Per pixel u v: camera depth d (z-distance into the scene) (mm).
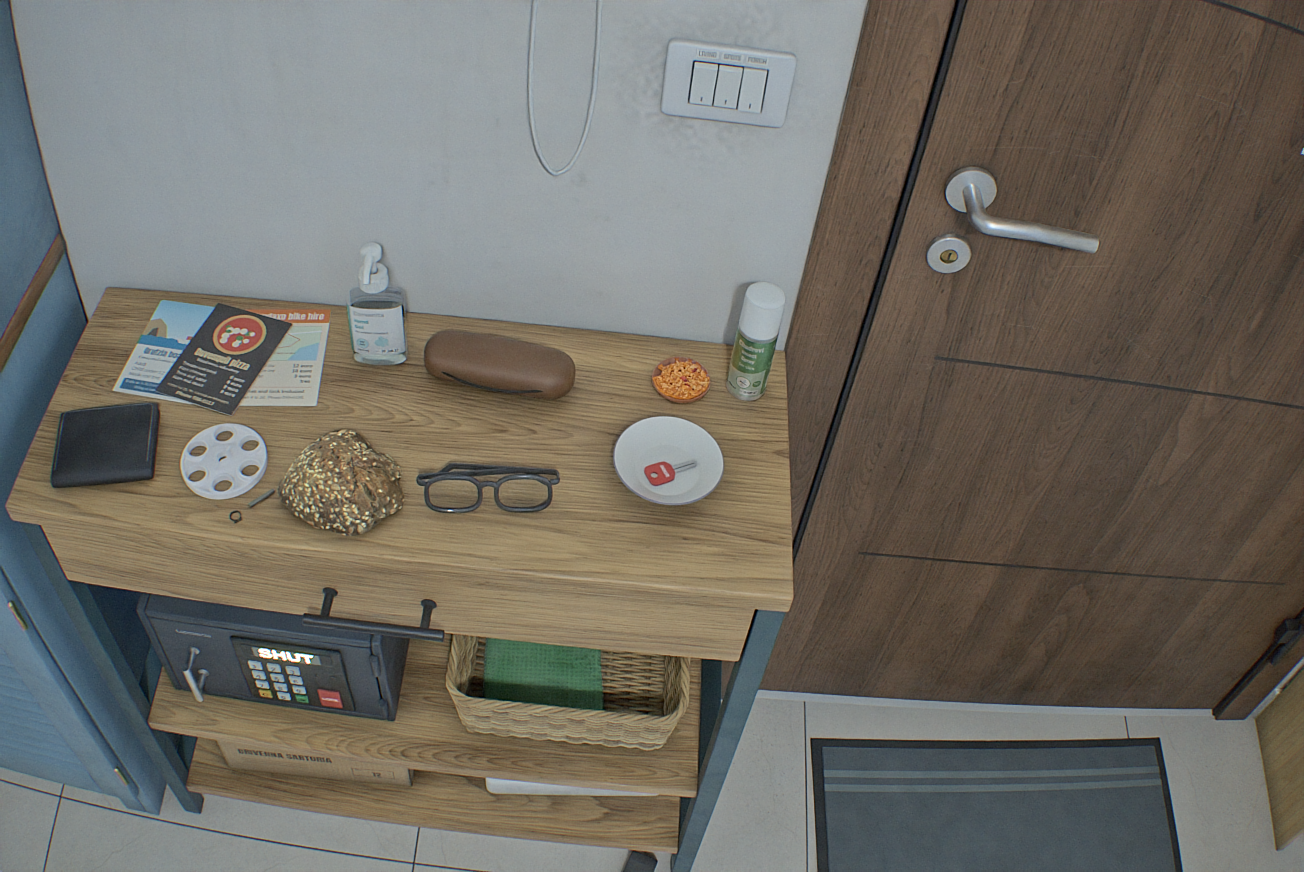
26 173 1067
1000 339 1261
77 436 1072
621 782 1433
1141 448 1387
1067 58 986
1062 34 967
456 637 1410
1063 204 1114
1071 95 1016
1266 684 1825
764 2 970
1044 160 1075
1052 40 973
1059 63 991
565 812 1615
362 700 1410
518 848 1679
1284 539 1523
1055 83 1008
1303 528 1502
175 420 1122
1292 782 1749
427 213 1166
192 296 1237
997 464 1423
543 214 1162
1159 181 1080
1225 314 1207
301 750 1417
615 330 1281
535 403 1186
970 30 975
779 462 1169
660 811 1631
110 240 1200
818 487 1474
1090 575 1600
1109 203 1107
